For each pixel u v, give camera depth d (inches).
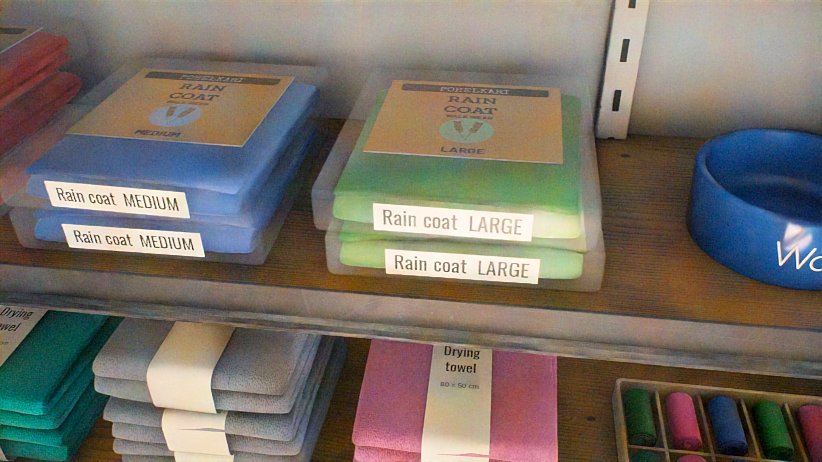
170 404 26.29
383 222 20.15
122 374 26.24
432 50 27.96
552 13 26.51
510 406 26.83
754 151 24.17
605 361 34.27
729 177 24.45
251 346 26.64
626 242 22.70
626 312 20.01
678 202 24.54
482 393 27.23
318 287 21.08
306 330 21.37
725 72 26.82
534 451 25.28
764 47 26.11
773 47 26.07
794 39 25.81
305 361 27.94
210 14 28.42
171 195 20.56
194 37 29.07
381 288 21.00
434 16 27.19
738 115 27.68
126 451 28.58
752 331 19.39
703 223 21.89
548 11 26.49
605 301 20.40
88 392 30.76
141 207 21.00
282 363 26.13
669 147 27.70
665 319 19.60
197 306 21.83
